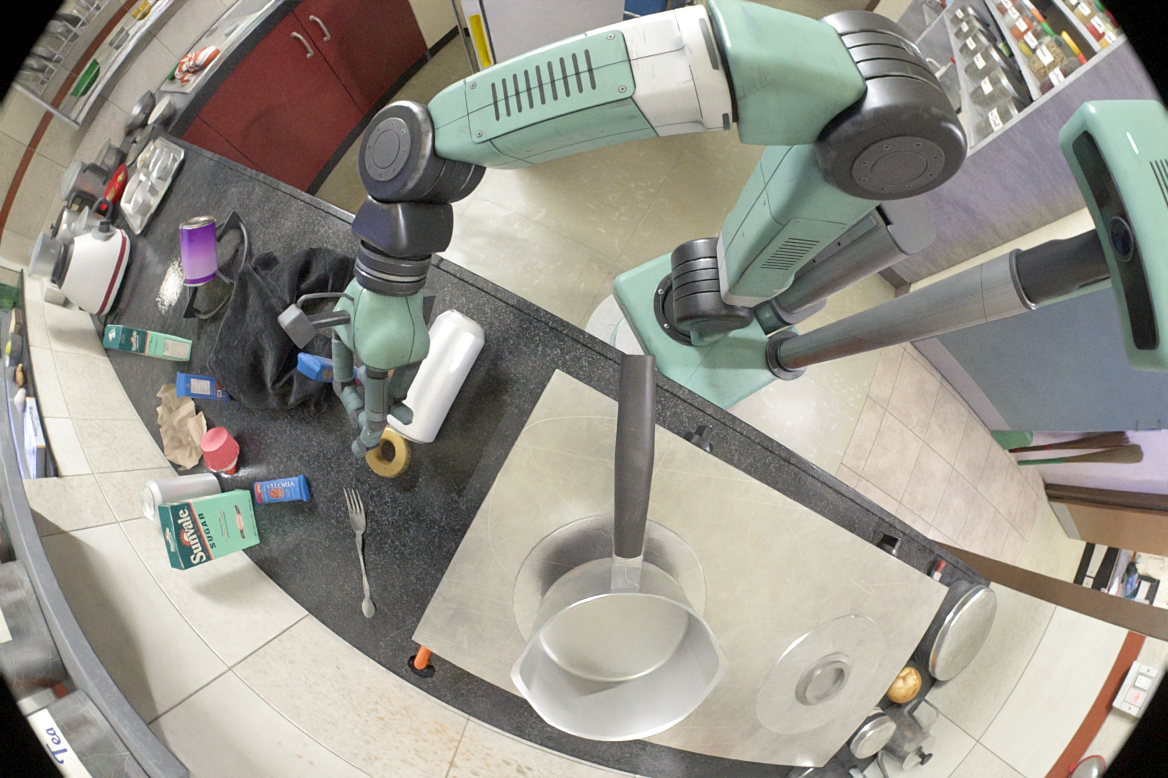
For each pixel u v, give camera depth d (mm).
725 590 390
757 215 300
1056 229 483
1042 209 504
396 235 229
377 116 197
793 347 576
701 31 126
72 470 232
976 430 1318
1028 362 813
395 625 465
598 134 188
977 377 1131
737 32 120
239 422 483
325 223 505
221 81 602
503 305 495
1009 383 977
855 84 120
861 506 479
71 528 177
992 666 336
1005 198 603
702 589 388
